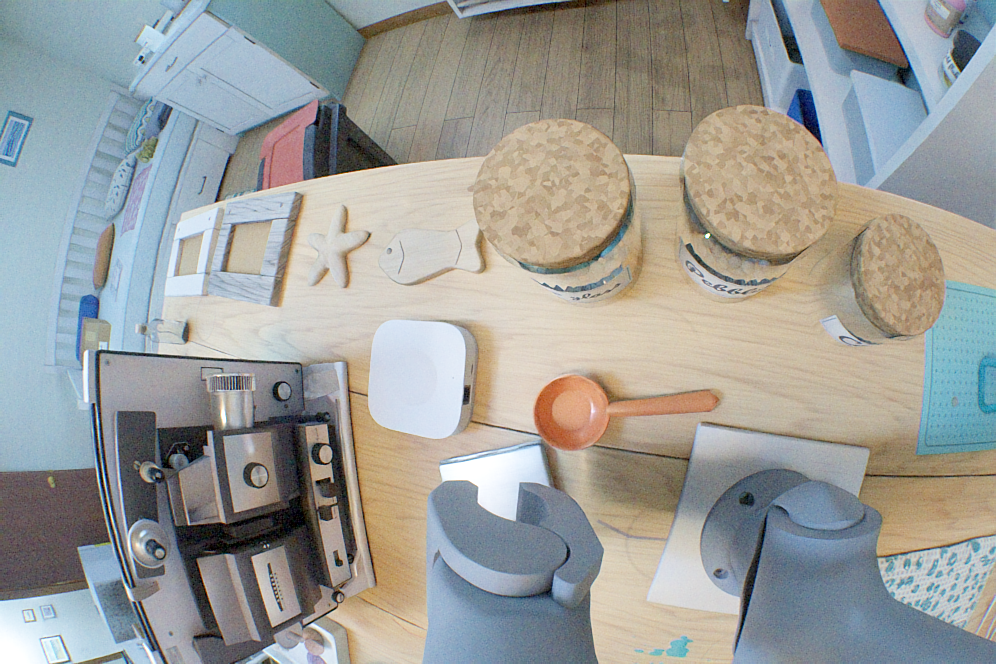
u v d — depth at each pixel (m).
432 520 0.166
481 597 0.124
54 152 1.085
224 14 0.829
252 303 0.457
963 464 0.173
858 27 0.375
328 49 1.353
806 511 0.142
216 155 1.730
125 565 0.162
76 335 1.518
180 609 0.194
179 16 0.860
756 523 0.209
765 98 0.907
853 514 0.126
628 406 0.273
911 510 0.193
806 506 0.145
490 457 0.315
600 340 0.304
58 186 1.203
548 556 0.138
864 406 0.225
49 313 1.284
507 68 1.231
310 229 0.427
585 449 0.301
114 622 0.982
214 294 0.476
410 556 0.346
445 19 1.369
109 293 1.490
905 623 0.068
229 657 0.203
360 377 0.380
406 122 1.358
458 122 1.275
